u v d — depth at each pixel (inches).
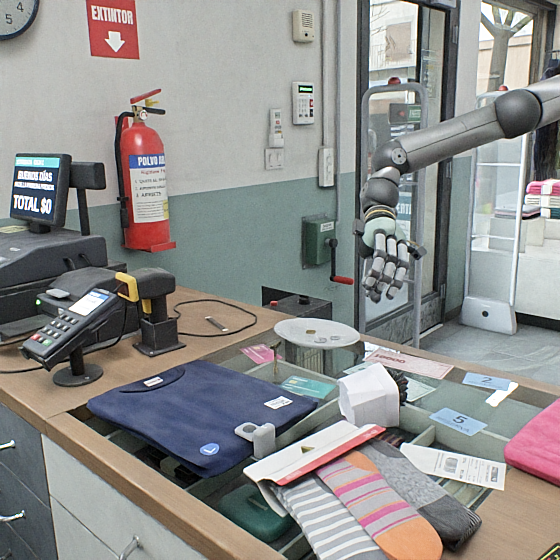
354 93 108.17
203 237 85.50
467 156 148.51
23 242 51.42
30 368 41.20
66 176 52.34
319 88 100.35
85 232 53.54
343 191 110.17
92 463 30.46
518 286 148.95
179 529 25.28
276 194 96.10
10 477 41.21
